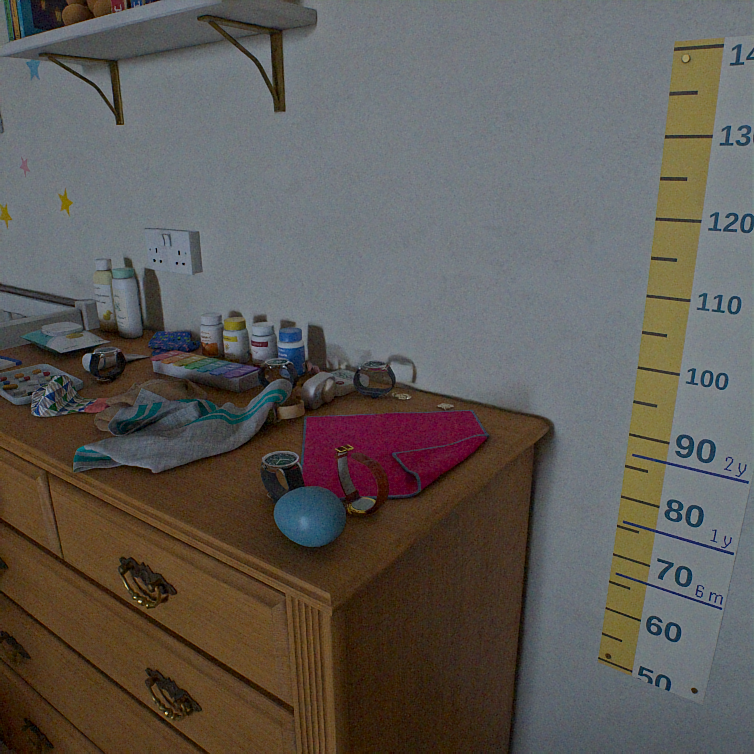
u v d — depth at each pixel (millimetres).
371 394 1036
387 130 991
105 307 1434
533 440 896
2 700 1331
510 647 1050
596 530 962
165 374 1159
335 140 1053
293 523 609
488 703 1013
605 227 838
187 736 870
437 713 848
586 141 823
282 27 1033
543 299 915
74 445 868
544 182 869
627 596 956
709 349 798
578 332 898
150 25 996
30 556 997
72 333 1304
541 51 825
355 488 744
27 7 1179
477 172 922
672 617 922
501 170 901
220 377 1079
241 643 693
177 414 901
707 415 820
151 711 911
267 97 1113
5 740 1420
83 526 849
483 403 1020
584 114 815
